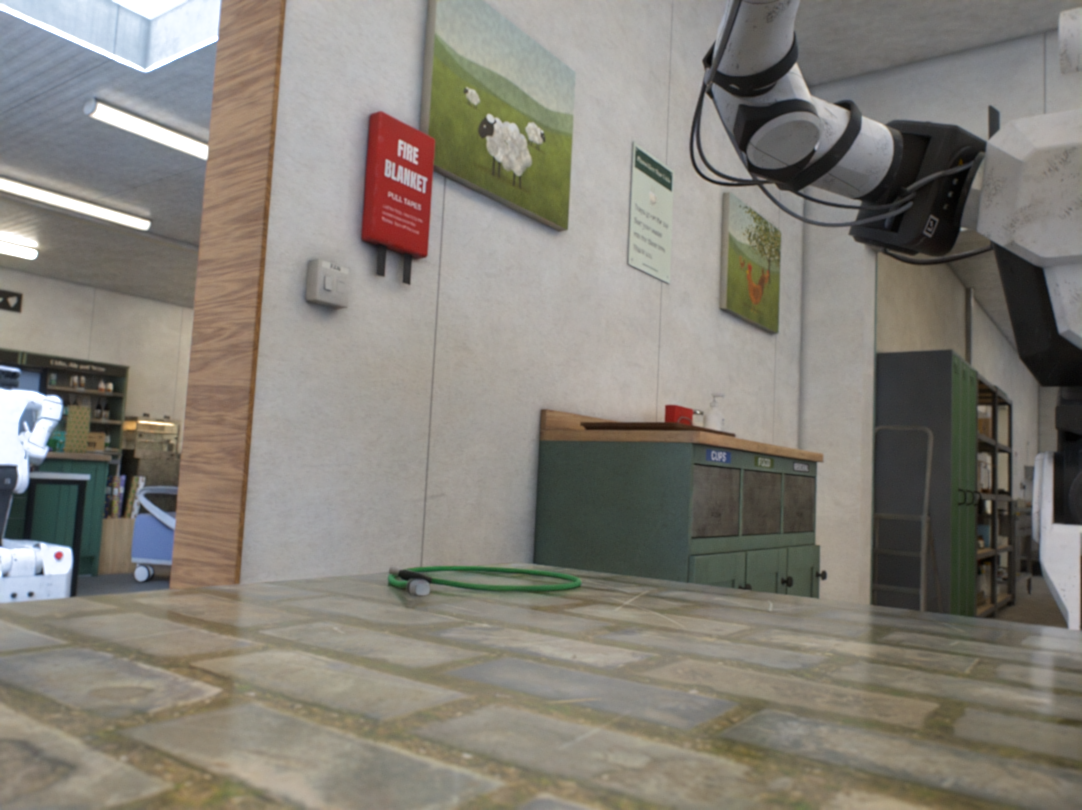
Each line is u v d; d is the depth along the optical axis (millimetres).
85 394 10061
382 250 1868
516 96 2258
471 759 263
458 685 356
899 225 1027
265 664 377
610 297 2708
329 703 319
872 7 3582
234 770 243
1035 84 3706
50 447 6093
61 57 4401
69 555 4559
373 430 1871
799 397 4184
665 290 3020
